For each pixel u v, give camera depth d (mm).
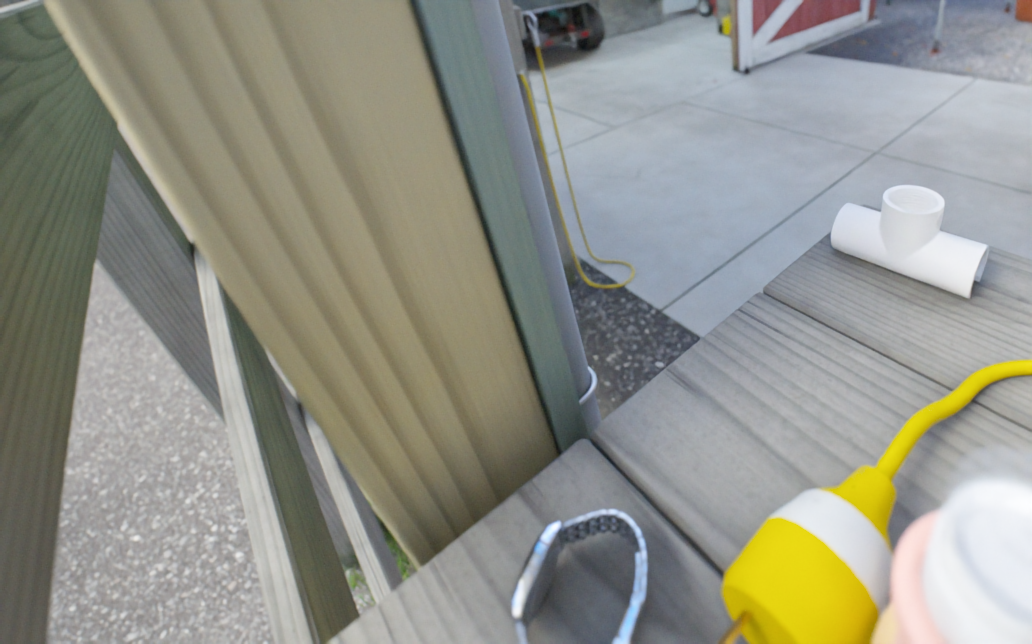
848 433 268
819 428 272
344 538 1011
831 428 272
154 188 711
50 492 154
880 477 213
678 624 199
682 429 277
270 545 355
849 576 170
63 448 172
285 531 366
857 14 5137
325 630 326
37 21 424
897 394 287
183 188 149
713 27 5793
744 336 336
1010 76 3602
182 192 150
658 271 1885
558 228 1734
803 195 2306
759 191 2366
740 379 305
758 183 2435
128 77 134
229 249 162
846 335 335
